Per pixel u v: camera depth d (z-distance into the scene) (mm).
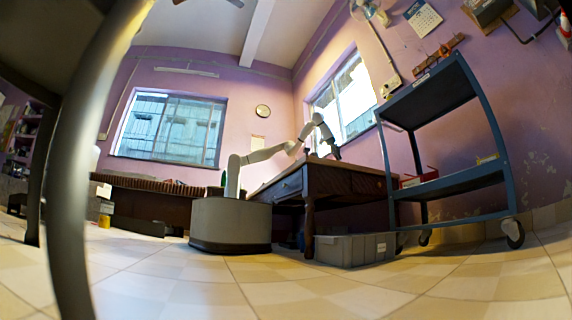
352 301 288
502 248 260
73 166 112
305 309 275
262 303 306
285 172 1182
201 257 747
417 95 715
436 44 772
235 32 2800
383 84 1311
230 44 3068
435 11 676
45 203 81
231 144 2818
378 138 1429
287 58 3385
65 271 86
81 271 101
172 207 1911
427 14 750
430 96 691
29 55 129
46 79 219
